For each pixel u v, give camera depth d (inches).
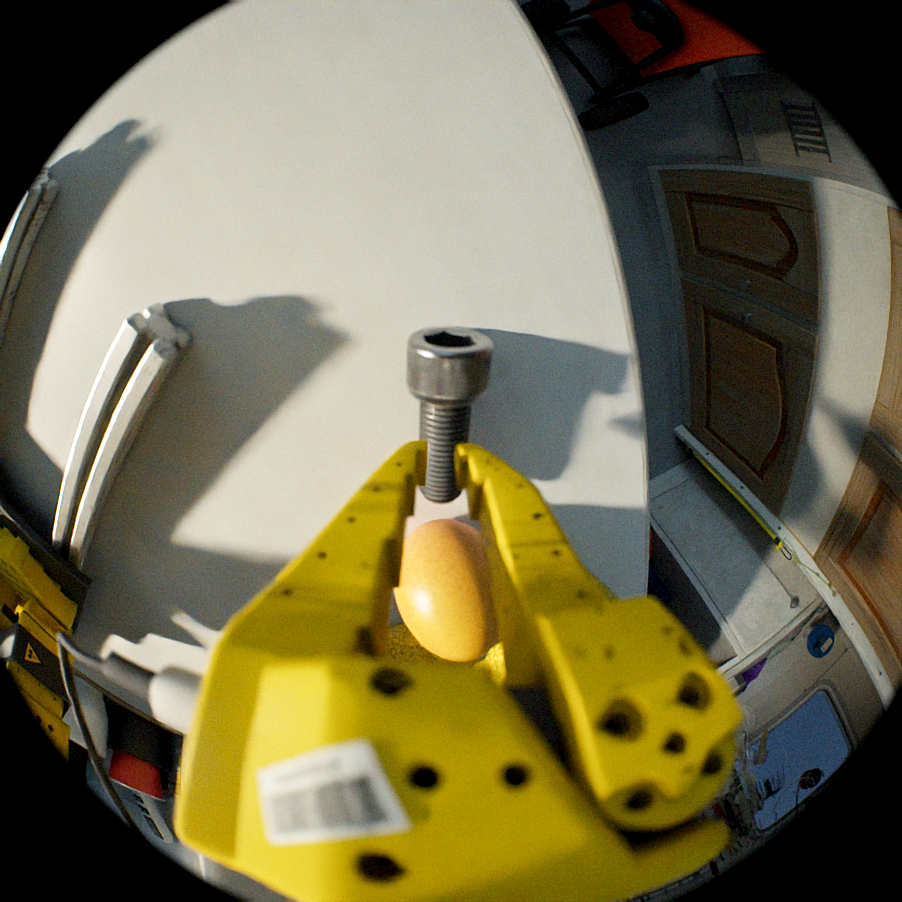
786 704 37.04
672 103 26.74
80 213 2.27
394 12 2.02
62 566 4.02
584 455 6.03
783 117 18.22
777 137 21.86
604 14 12.79
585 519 6.93
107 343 3.44
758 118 22.32
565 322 4.71
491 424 5.37
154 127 2.10
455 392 3.94
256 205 3.19
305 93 2.54
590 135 29.75
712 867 15.77
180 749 11.62
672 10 7.84
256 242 3.43
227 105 2.33
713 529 47.77
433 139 3.19
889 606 14.88
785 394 28.59
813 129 15.10
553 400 5.35
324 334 4.23
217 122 2.43
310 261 3.72
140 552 5.43
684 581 46.94
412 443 3.74
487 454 3.62
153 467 4.60
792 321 23.67
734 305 30.82
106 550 5.23
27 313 2.55
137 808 7.61
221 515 5.34
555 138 3.32
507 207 3.78
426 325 4.43
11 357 2.70
